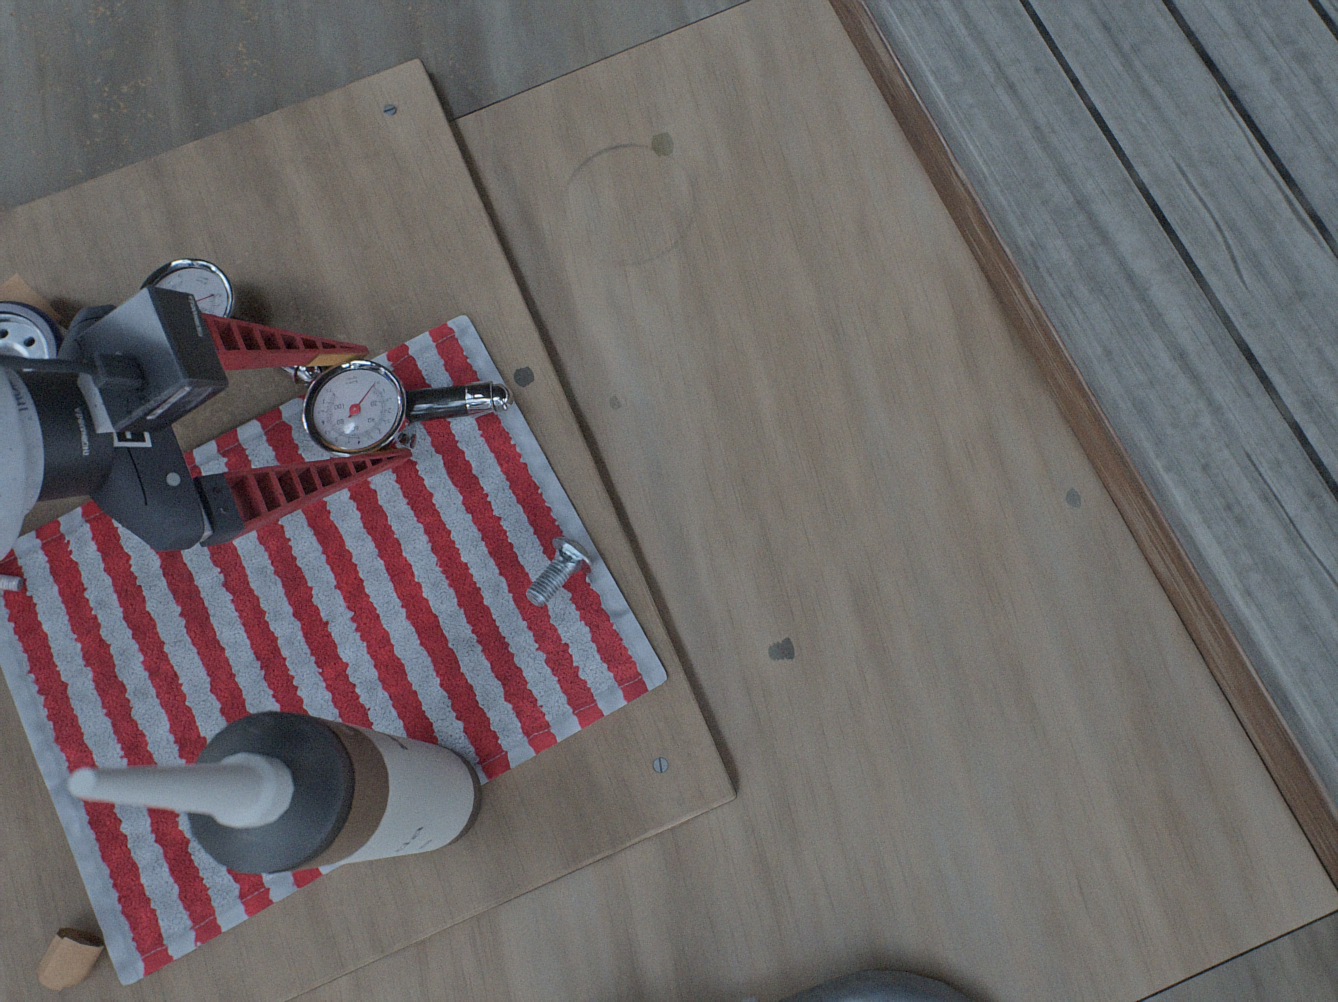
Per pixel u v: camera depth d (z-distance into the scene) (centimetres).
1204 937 53.5
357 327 62.6
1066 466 60.1
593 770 55.2
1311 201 52.4
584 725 55.5
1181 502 48.7
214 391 42.5
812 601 58.9
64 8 72.1
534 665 56.3
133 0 71.9
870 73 61.8
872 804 56.0
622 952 54.9
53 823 55.6
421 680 56.3
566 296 64.5
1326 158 53.0
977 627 58.1
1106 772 55.8
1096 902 54.2
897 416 61.4
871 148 65.9
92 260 64.5
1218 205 52.5
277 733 34.4
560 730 55.4
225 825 33.6
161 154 66.4
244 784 31.1
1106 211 52.7
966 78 55.0
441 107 66.6
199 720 56.2
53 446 42.7
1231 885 54.1
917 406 61.5
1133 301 51.3
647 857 56.0
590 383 63.0
